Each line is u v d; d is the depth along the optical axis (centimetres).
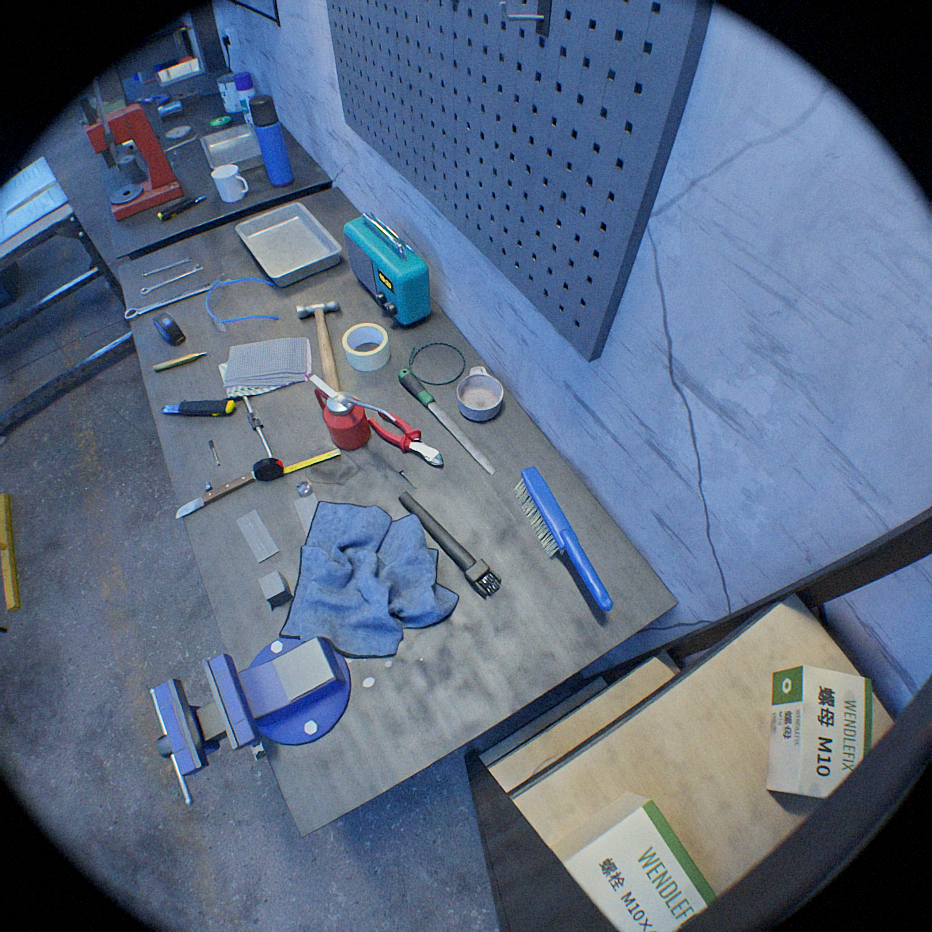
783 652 48.4
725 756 43.6
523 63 49.7
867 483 40.2
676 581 77.3
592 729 80.3
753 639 49.2
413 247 111.4
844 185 30.4
